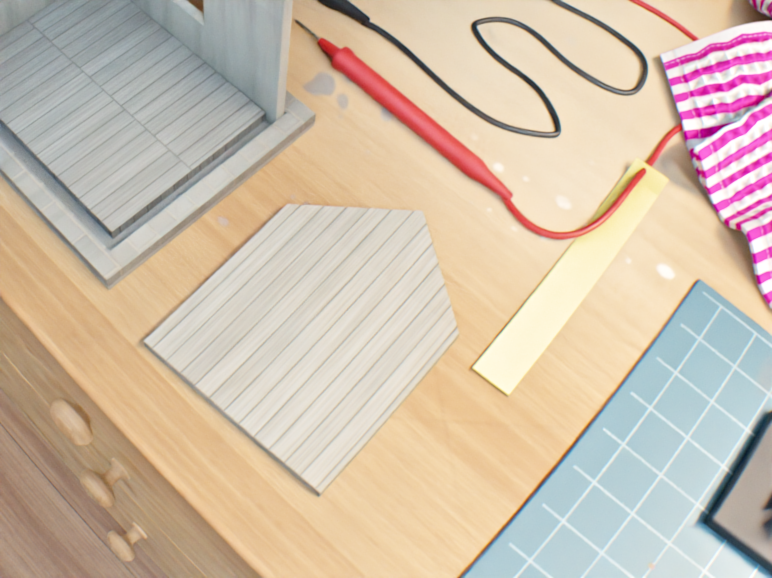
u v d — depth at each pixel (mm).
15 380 930
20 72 463
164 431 361
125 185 421
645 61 461
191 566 770
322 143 443
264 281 395
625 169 426
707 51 443
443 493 340
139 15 483
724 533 309
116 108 448
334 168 434
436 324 379
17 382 926
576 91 456
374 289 390
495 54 468
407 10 492
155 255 409
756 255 380
